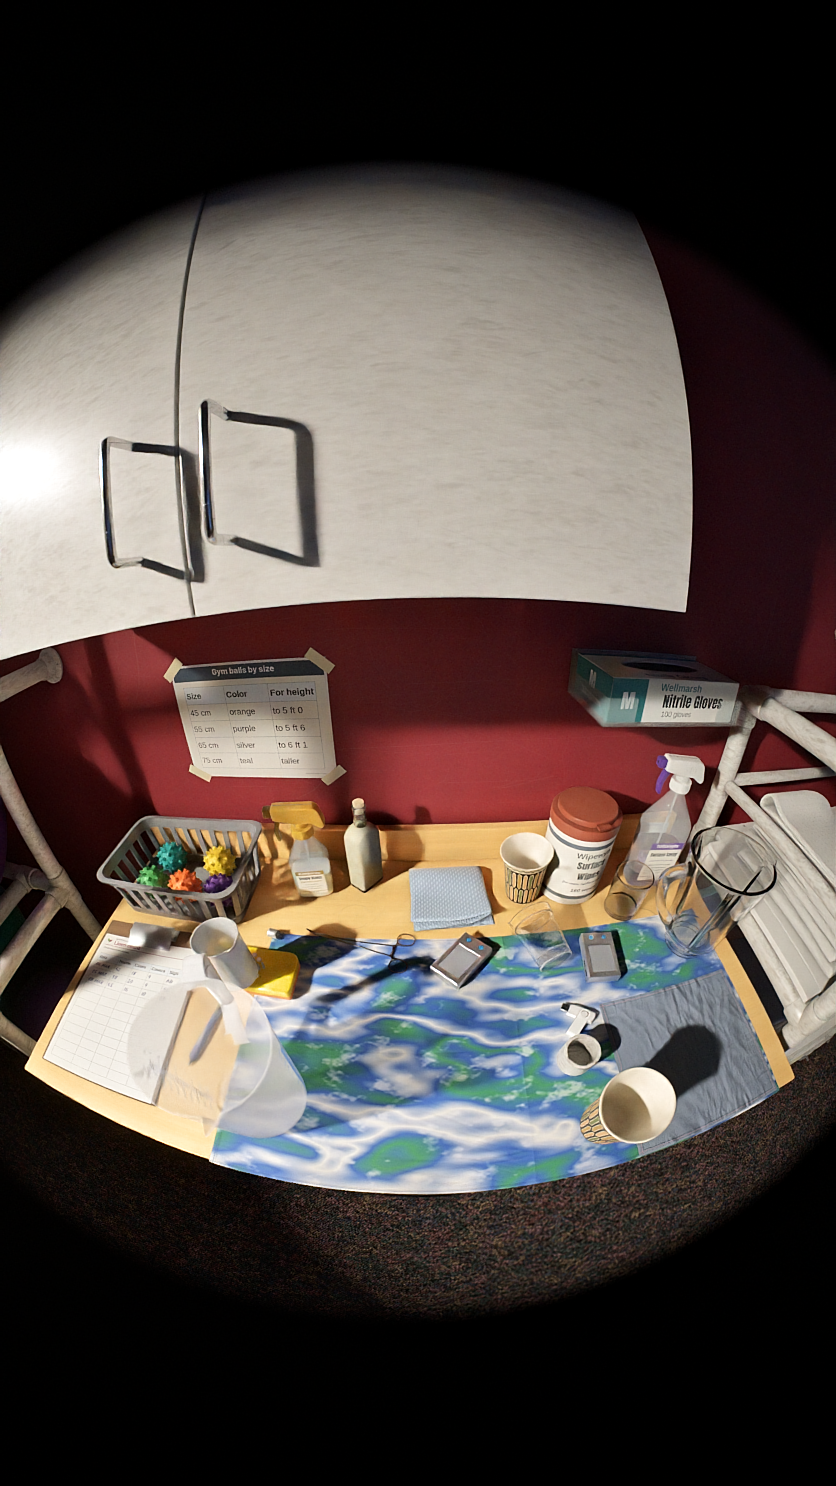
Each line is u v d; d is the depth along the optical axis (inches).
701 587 19.77
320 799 28.46
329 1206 22.46
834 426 10.35
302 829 24.10
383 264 5.16
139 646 23.44
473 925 23.52
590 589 9.47
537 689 23.91
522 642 22.59
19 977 31.97
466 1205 22.24
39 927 19.91
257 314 5.97
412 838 28.42
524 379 6.90
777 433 13.01
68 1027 14.26
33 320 4.02
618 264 4.10
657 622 21.24
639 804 27.71
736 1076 10.18
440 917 24.21
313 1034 16.98
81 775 28.99
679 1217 12.12
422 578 9.66
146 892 23.97
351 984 19.98
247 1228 17.98
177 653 23.66
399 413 7.62
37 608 9.97
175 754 27.32
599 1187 20.73
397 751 26.36
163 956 20.68
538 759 26.20
